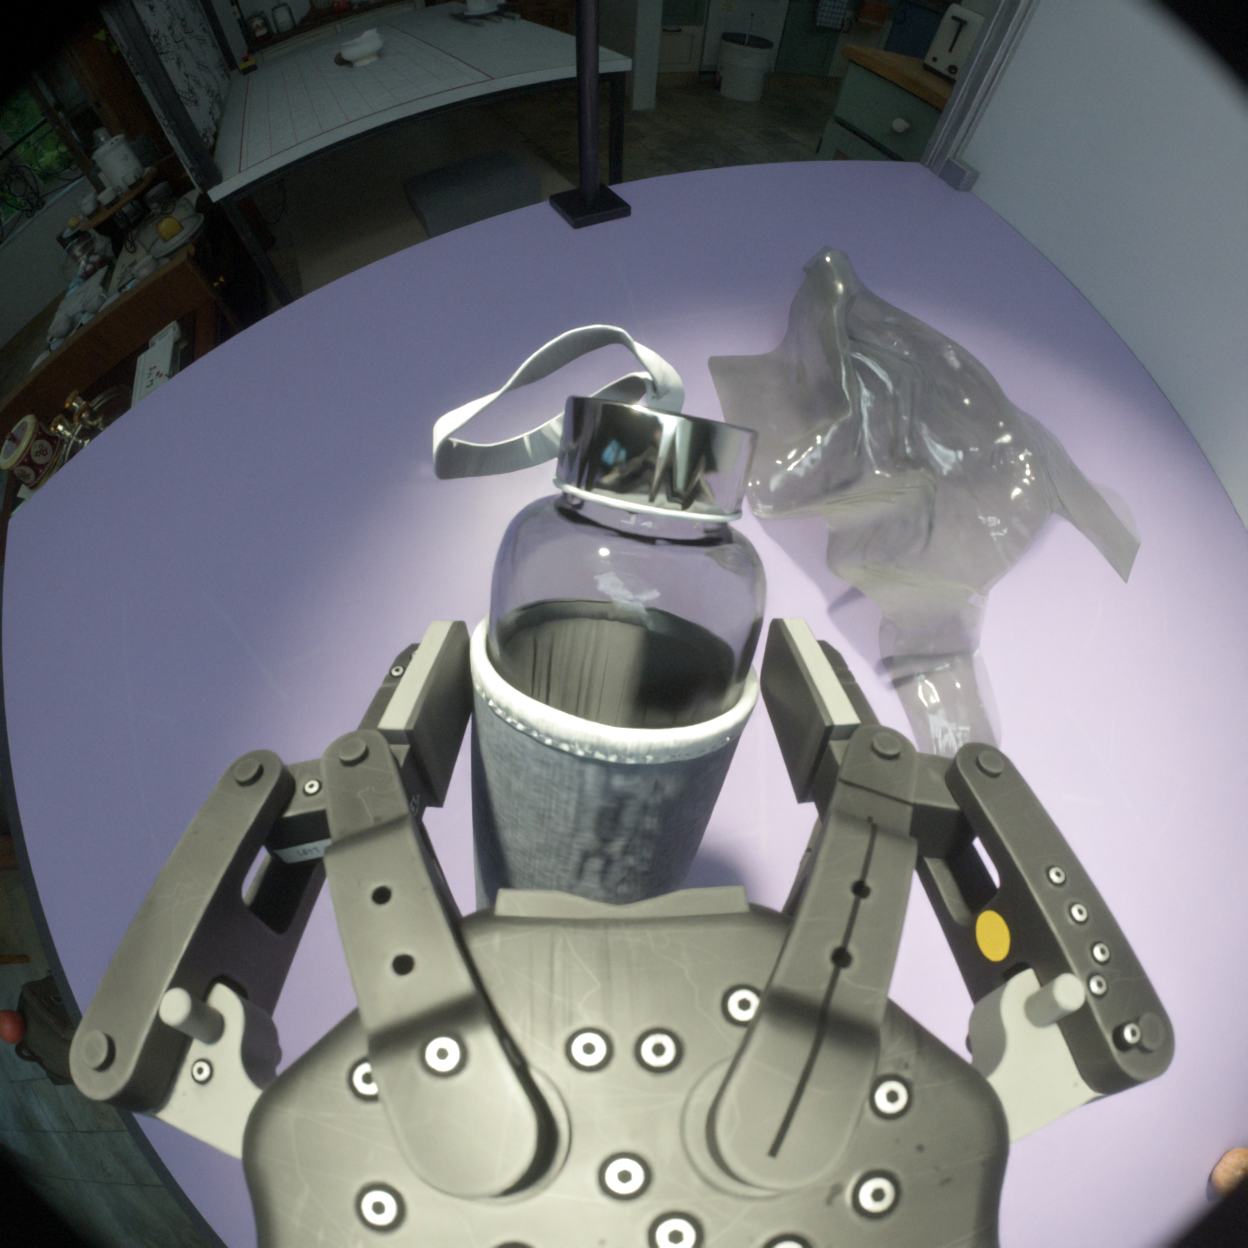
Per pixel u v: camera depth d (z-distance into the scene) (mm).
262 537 285
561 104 1968
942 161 449
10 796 221
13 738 231
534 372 82
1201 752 271
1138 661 290
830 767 81
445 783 93
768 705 114
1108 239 345
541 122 1880
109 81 614
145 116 873
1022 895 51
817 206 409
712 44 1859
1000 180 420
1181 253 272
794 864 249
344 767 69
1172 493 343
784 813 256
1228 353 281
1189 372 341
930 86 563
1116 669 287
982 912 59
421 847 58
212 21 675
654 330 340
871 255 389
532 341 333
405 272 355
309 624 272
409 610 277
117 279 873
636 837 104
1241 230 190
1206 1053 190
